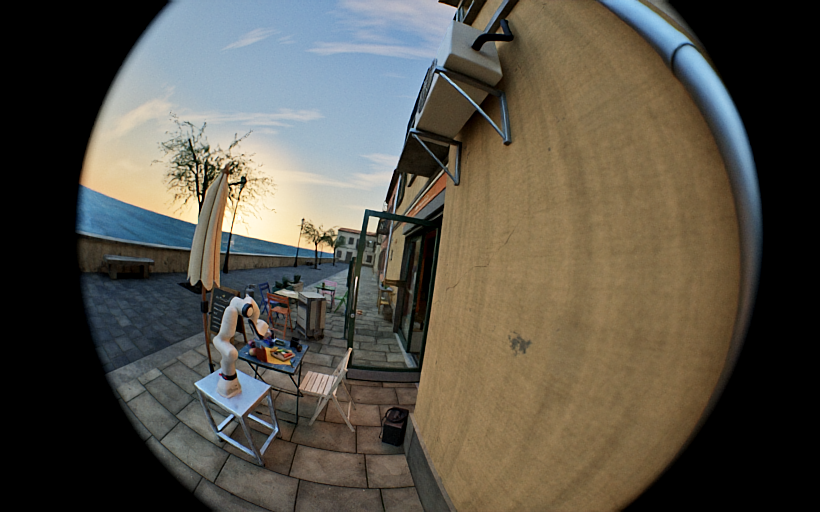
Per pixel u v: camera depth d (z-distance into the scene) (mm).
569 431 210
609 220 296
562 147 439
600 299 290
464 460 471
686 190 108
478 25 1078
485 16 930
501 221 721
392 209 12138
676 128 99
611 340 232
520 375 445
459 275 998
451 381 814
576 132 382
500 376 523
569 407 251
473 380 655
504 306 613
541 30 415
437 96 865
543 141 518
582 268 355
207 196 1081
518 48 597
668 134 124
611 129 270
